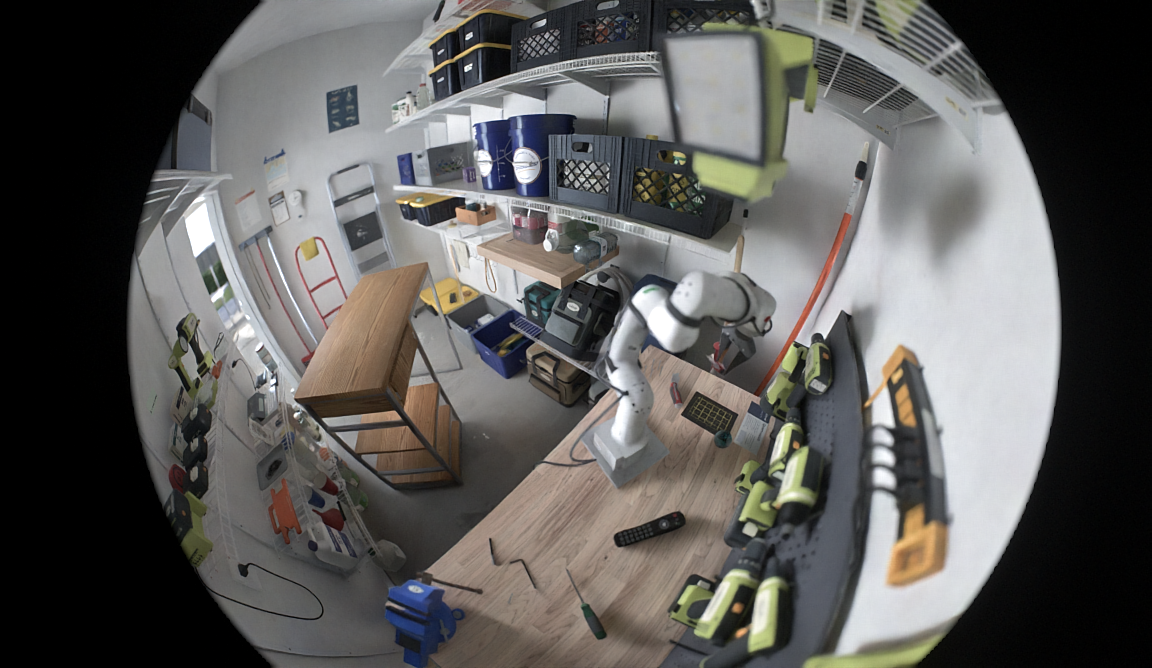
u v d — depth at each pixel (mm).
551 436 1762
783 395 685
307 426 926
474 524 1250
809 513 328
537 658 317
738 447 788
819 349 578
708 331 1375
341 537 626
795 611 174
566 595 460
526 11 867
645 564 527
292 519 388
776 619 169
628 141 762
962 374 128
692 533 586
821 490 336
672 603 411
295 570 301
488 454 1618
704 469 736
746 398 946
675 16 462
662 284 1187
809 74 252
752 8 317
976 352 107
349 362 867
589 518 626
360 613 419
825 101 432
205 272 2705
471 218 1791
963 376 125
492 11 621
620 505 657
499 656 306
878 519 183
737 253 817
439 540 1132
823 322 864
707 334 1387
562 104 1160
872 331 447
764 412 891
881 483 221
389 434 1156
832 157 639
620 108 1024
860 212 665
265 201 991
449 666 248
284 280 1385
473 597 424
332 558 493
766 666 117
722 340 724
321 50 646
